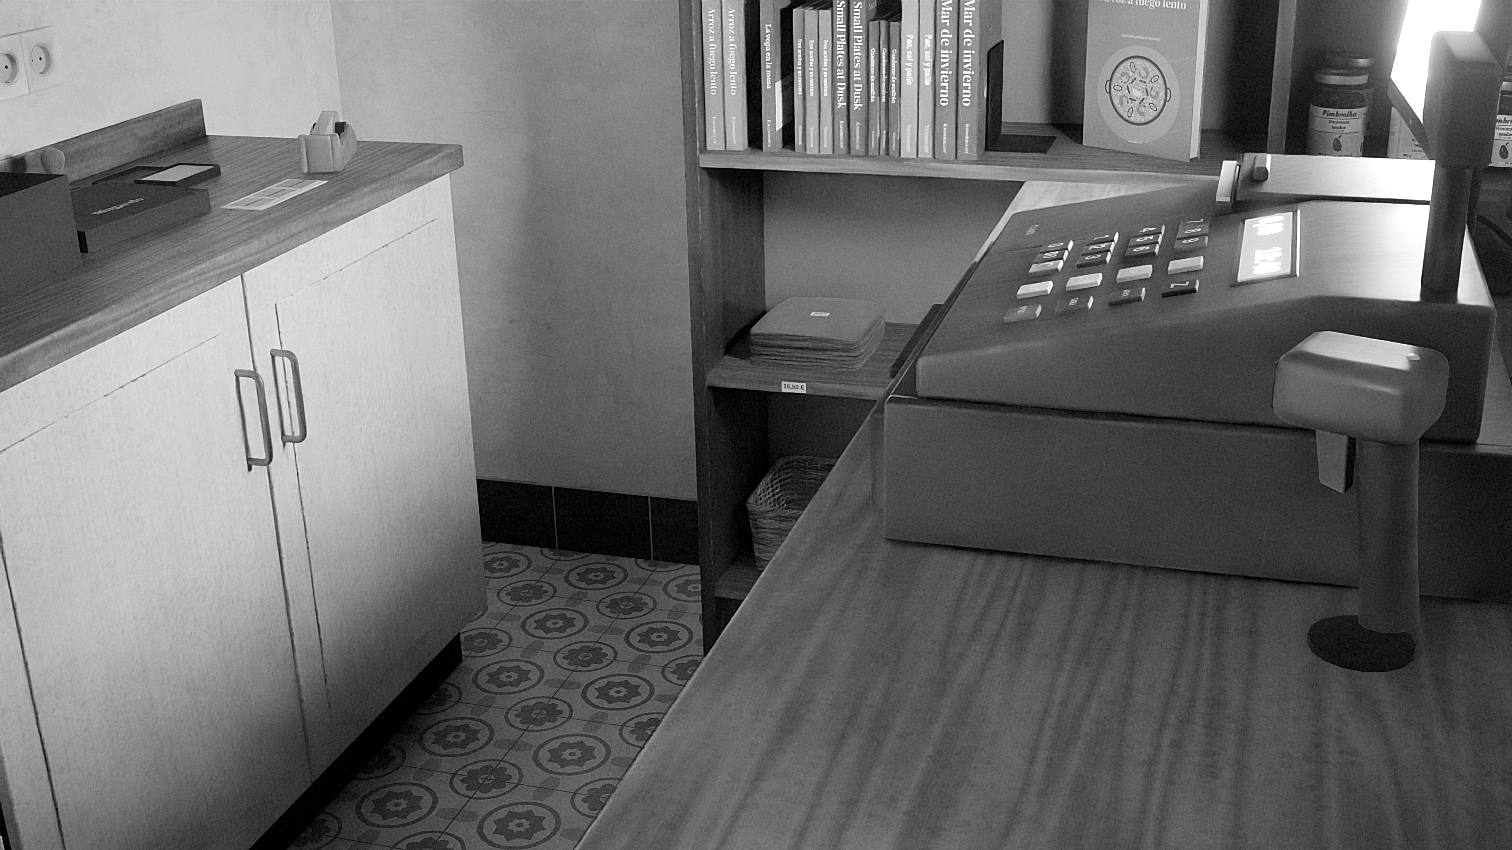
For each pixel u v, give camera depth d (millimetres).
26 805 1814
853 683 953
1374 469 923
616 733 2713
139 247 2087
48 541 1809
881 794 850
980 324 1116
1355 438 945
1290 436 1017
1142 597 1043
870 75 2524
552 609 3121
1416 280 1018
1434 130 953
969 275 1351
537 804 2530
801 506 3099
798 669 970
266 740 2259
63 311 1840
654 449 3226
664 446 3218
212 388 2074
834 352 2735
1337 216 1163
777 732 907
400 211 2495
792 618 1028
